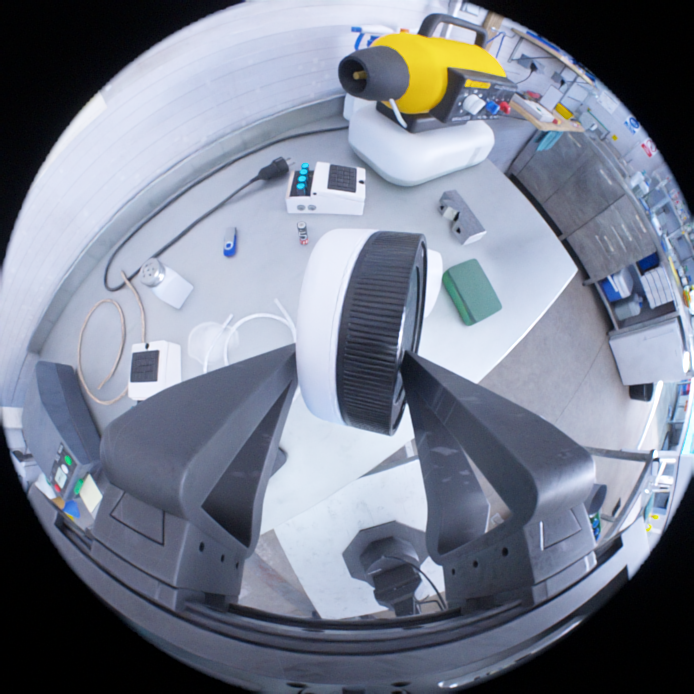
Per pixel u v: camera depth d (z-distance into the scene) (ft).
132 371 0.928
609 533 1.431
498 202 1.476
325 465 1.131
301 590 3.328
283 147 1.412
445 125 1.062
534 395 4.292
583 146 2.480
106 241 1.111
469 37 0.854
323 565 1.552
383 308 0.220
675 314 2.196
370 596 1.512
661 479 3.704
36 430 0.539
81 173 0.576
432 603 3.403
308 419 1.160
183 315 1.183
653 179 1.678
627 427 4.440
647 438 4.496
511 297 1.351
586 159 2.653
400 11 0.560
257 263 1.258
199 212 1.286
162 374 0.965
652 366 3.226
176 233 1.253
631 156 1.934
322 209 1.295
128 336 1.132
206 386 0.165
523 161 4.199
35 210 0.378
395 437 1.177
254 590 3.219
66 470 0.627
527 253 1.423
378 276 0.228
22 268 0.494
